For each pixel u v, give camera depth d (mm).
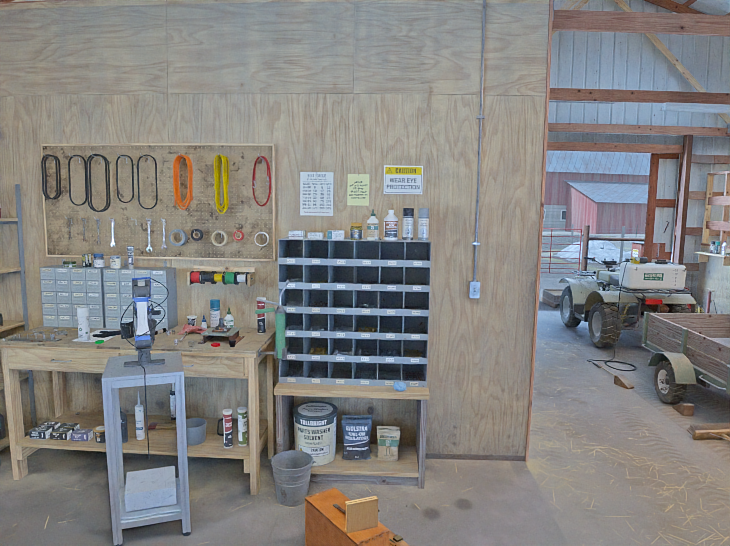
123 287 3411
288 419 3386
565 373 5556
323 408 3371
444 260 3420
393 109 3313
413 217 3166
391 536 2696
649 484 3254
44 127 3421
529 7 3198
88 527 2713
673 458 3607
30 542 2561
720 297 8138
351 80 3301
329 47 3281
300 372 3418
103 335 3193
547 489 3201
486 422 3546
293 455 3148
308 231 3434
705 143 8561
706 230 8639
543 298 9959
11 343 3008
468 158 3331
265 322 3346
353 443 3334
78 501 2954
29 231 3515
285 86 3323
